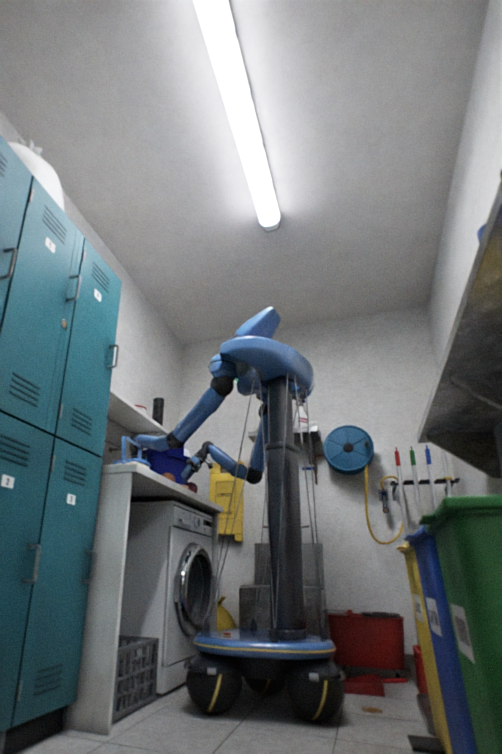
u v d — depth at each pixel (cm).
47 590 136.5
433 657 123.6
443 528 77.2
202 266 294.0
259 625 253.6
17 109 197.5
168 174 227.4
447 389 155.7
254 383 215.8
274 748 133.3
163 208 248.5
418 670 199.0
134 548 211.3
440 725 125.2
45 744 131.4
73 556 150.1
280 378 207.0
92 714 143.5
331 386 332.8
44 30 168.5
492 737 61.2
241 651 160.4
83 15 163.6
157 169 224.8
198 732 145.2
